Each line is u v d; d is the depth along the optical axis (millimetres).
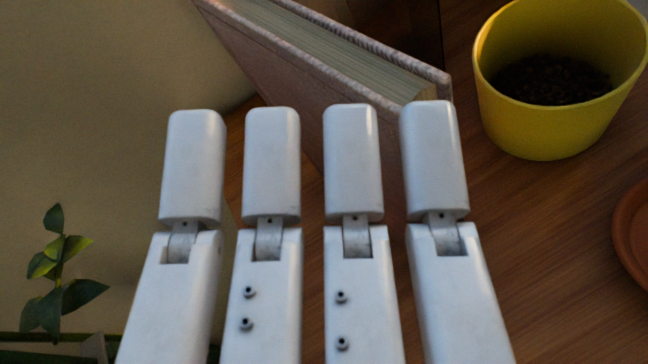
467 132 383
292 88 202
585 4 315
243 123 487
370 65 145
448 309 80
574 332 289
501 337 76
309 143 293
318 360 340
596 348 281
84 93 420
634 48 293
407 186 99
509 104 292
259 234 95
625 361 273
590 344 283
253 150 100
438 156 97
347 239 93
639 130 333
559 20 336
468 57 419
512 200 343
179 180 98
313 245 387
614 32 311
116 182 524
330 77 148
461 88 406
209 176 99
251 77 257
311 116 220
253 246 92
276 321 80
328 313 81
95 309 710
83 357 350
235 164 463
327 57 154
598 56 337
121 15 381
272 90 241
